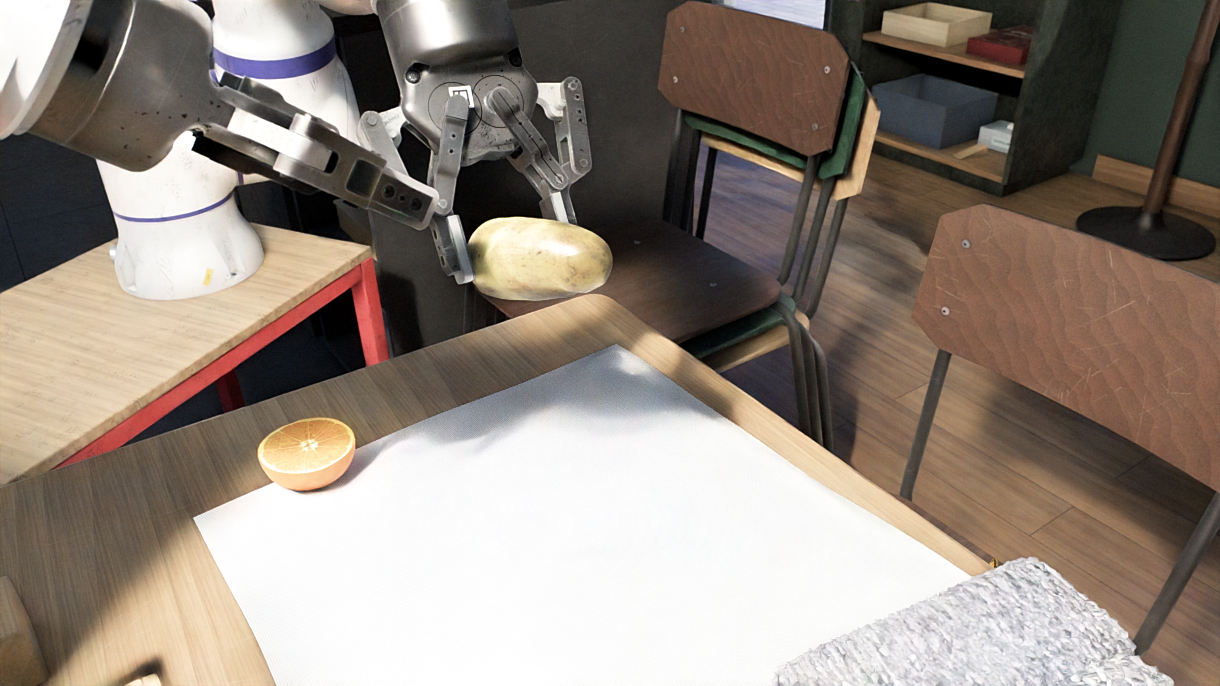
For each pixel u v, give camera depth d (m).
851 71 1.333
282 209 2.018
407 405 0.814
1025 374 0.999
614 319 0.935
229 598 0.625
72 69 0.335
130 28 0.344
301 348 2.353
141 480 0.734
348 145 0.390
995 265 1.002
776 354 2.276
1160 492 1.812
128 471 0.744
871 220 2.941
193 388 1.146
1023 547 1.693
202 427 0.793
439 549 0.660
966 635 0.548
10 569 0.653
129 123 0.355
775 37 1.398
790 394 2.128
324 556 0.656
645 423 0.782
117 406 1.057
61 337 1.194
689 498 0.700
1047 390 0.983
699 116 1.616
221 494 0.717
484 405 0.810
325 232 1.987
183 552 0.664
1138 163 3.055
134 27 0.345
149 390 1.085
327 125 0.415
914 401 2.092
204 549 0.666
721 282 1.466
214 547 0.666
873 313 2.436
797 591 0.617
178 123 0.363
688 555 0.649
